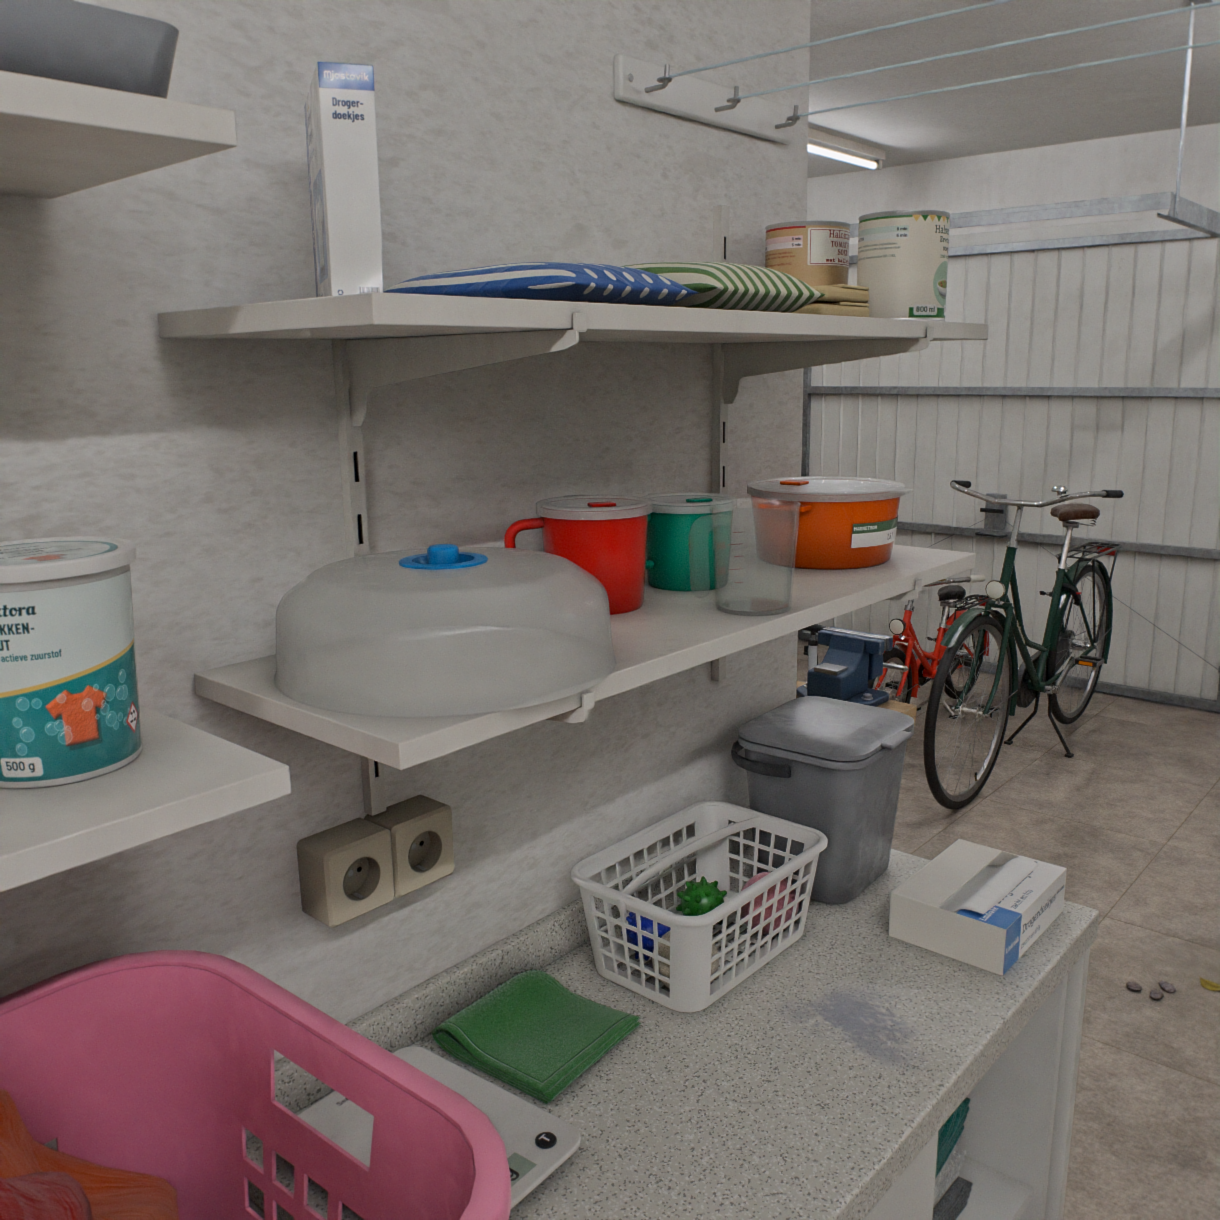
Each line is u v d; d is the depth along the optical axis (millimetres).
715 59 1234
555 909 1221
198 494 834
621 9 1109
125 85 531
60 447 751
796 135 1376
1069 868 3384
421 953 1074
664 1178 878
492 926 1147
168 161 595
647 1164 893
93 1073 713
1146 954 2883
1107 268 4840
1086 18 3094
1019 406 5216
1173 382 4751
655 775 1330
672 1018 1096
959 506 5505
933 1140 989
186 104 537
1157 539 4909
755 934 1248
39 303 728
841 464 5906
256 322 694
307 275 879
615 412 1185
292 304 664
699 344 1282
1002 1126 1396
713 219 1269
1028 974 1163
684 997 1096
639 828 1320
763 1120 944
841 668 2113
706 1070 1013
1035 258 5037
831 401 5879
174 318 761
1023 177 5031
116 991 720
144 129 523
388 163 923
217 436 839
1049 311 5045
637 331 810
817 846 1208
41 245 724
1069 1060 1338
